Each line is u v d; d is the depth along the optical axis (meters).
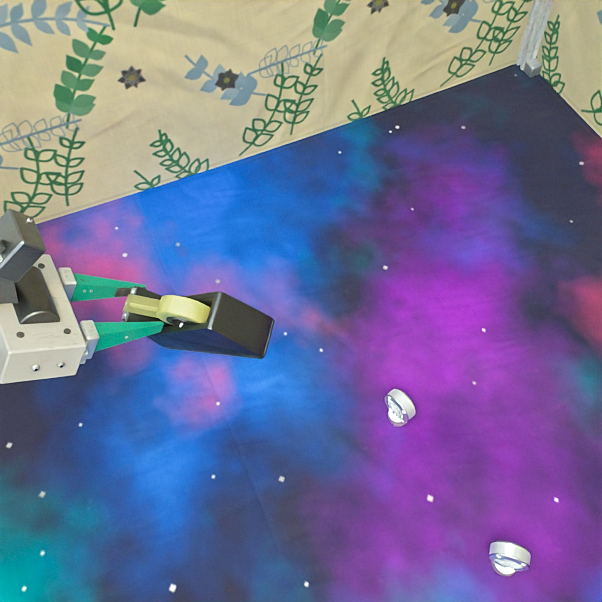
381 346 0.875
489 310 0.899
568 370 0.850
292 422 0.823
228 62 0.920
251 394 0.844
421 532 0.752
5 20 0.775
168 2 0.828
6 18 0.774
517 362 0.857
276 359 0.869
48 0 0.776
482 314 0.896
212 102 0.958
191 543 0.753
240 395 0.844
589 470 0.784
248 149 1.050
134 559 0.747
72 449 0.815
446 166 1.036
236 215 0.999
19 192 0.948
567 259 0.938
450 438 0.807
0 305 0.637
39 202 0.973
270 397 0.841
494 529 0.752
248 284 0.933
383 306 0.907
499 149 1.050
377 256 0.951
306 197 1.013
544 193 1.001
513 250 0.949
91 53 0.838
